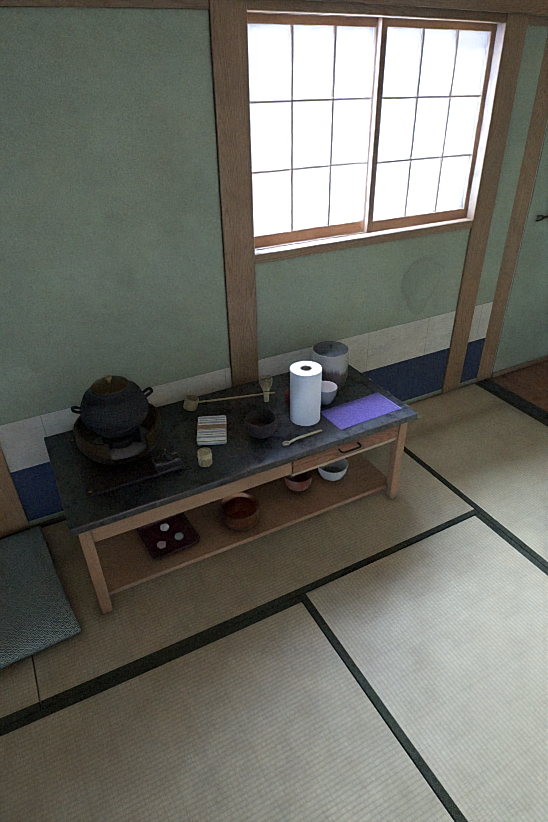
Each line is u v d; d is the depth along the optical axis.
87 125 1.729
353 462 2.602
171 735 1.602
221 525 2.255
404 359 2.977
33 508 2.324
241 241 2.171
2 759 1.543
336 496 2.397
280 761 1.536
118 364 2.190
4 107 1.601
